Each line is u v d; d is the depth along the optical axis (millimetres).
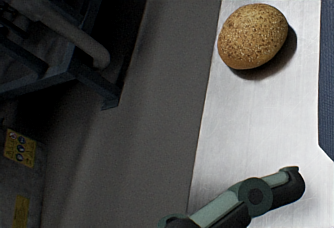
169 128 1906
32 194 2042
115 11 2553
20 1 1760
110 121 2113
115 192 1878
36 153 2170
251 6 502
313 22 495
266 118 463
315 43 480
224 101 502
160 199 1745
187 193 1696
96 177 1976
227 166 458
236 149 463
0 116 2597
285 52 494
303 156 421
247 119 475
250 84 496
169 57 2131
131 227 1747
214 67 536
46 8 1823
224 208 179
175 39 2174
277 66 490
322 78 447
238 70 515
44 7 1817
